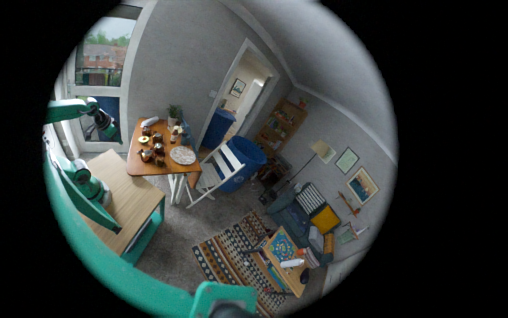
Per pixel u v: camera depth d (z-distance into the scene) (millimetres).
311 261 616
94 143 836
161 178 1284
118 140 326
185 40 628
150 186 521
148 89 802
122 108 865
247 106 3925
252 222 1320
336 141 1178
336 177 1150
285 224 1179
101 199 272
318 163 1455
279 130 2034
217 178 1166
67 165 117
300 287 307
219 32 671
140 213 379
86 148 771
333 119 1194
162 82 831
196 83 1013
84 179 177
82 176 171
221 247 893
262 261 741
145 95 824
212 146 2346
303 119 1602
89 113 157
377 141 516
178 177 777
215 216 1207
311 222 1141
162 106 1005
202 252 780
